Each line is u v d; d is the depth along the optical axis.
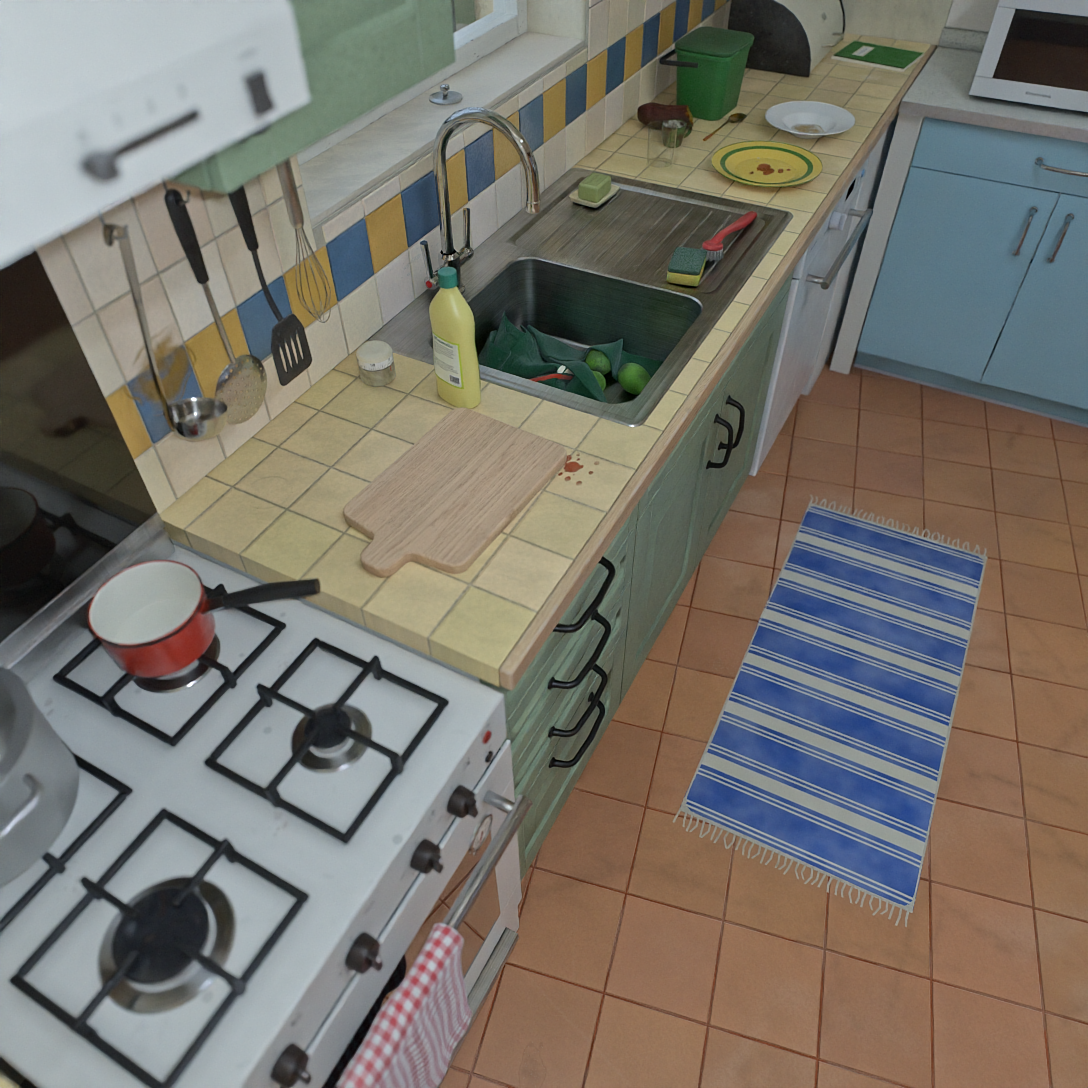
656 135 2.252
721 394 1.798
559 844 1.875
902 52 2.626
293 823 1.006
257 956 0.889
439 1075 1.167
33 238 0.508
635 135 2.255
